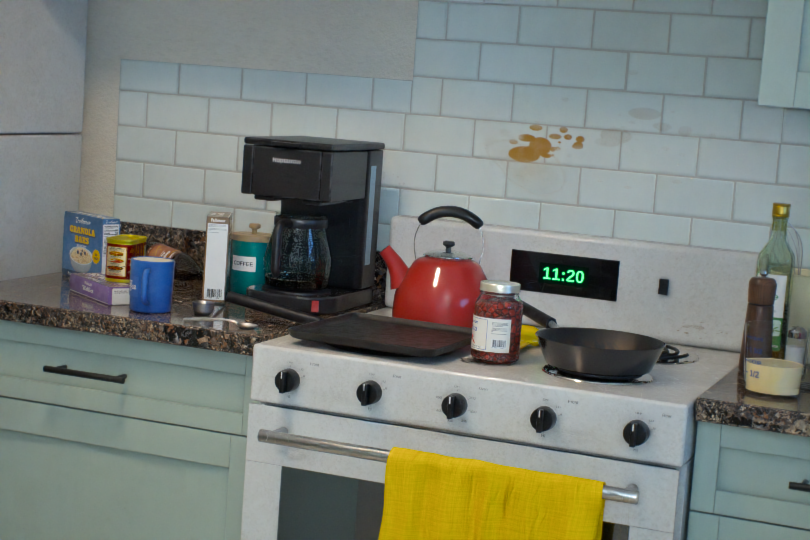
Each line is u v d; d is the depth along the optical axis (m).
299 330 2.810
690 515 2.571
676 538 2.554
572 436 2.564
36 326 3.001
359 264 3.206
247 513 2.787
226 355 2.858
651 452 2.518
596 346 2.798
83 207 3.645
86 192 3.639
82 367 2.981
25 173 3.383
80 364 2.982
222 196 3.509
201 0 3.490
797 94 2.718
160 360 2.909
